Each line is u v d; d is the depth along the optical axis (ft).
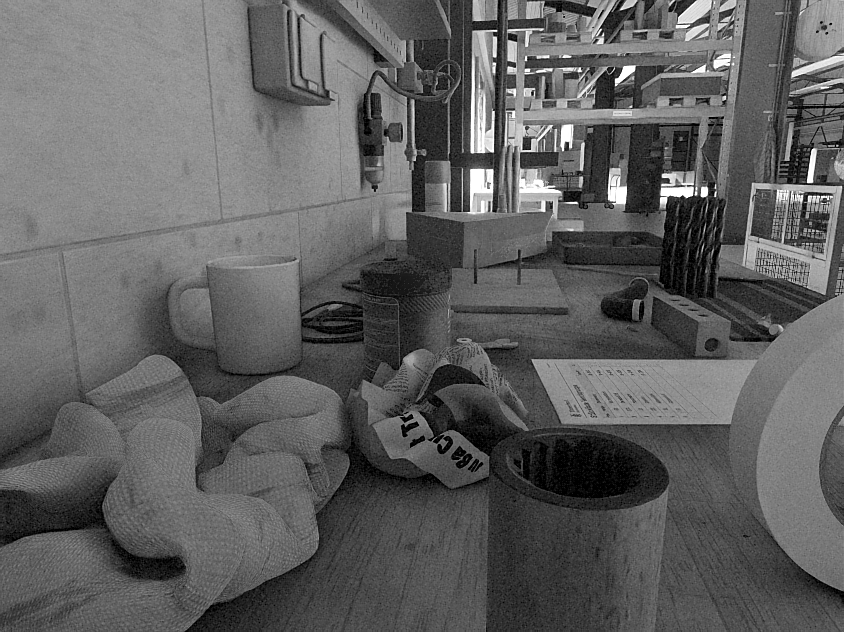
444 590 0.824
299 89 2.491
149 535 0.697
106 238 1.549
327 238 3.464
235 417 1.088
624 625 0.458
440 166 4.743
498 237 3.580
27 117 1.286
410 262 1.690
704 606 0.790
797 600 0.800
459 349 1.252
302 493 0.909
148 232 1.730
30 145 1.295
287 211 2.822
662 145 47.117
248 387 1.619
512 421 1.128
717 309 2.434
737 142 28.667
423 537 0.945
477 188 20.605
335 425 1.104
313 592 0.822
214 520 0.707
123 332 1.628
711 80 25.424
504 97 9.791
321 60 2.686
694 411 1.426
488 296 2.630
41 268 1.335
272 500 0.900
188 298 1.958
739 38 24.905
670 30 25.065
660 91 25.781
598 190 76.782
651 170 52.425
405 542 0.932
